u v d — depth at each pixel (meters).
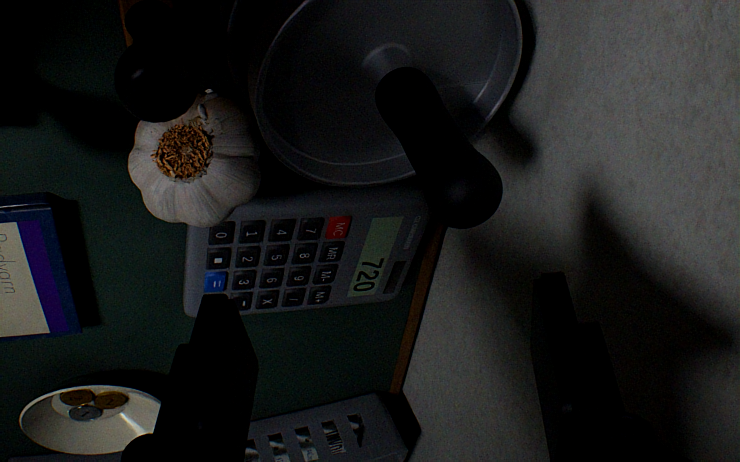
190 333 0.414
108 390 0.413
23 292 0.317
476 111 0.304
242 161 0.277
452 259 0.459
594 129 0.295
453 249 0.456
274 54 0.249
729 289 0.227
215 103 0.280
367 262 0.405
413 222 0.395
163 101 0.214
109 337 0.386
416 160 0.227
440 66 0.285
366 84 0.276
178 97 0.216
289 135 0.276
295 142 0.280
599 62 0.286
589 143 0.300
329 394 0.538
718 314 0.232
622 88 0.274
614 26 0.273
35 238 0.299
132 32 0.240
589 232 0.307
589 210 0.305
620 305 0.289
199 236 0.344
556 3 0.310
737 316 0.223
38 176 0.295
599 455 0.111
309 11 0.243
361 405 0.547
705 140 0.233
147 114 0.216
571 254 0.323
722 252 0.229
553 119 0.325
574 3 0.297
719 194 0.228
